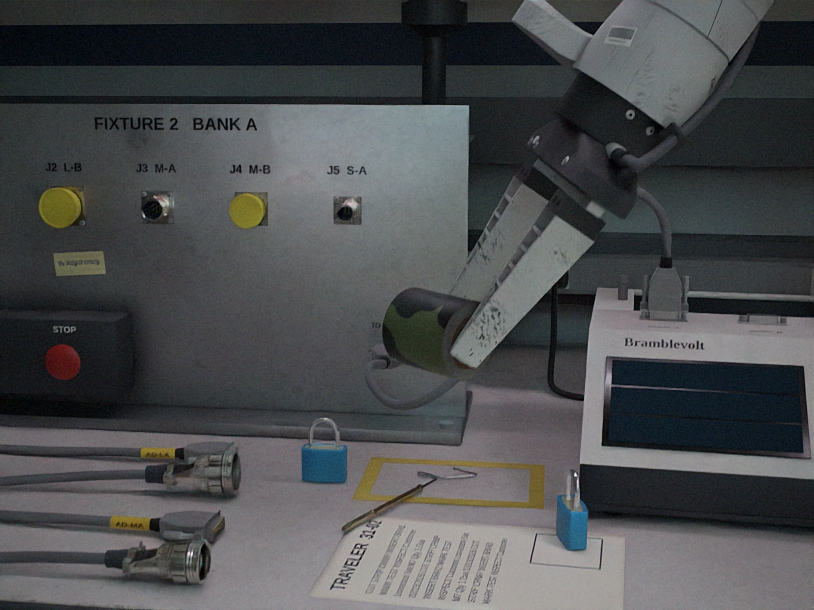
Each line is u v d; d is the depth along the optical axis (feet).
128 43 4.597
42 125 3.475
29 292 3.593
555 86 4.410
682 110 2.074
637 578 2.477
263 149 3.400
